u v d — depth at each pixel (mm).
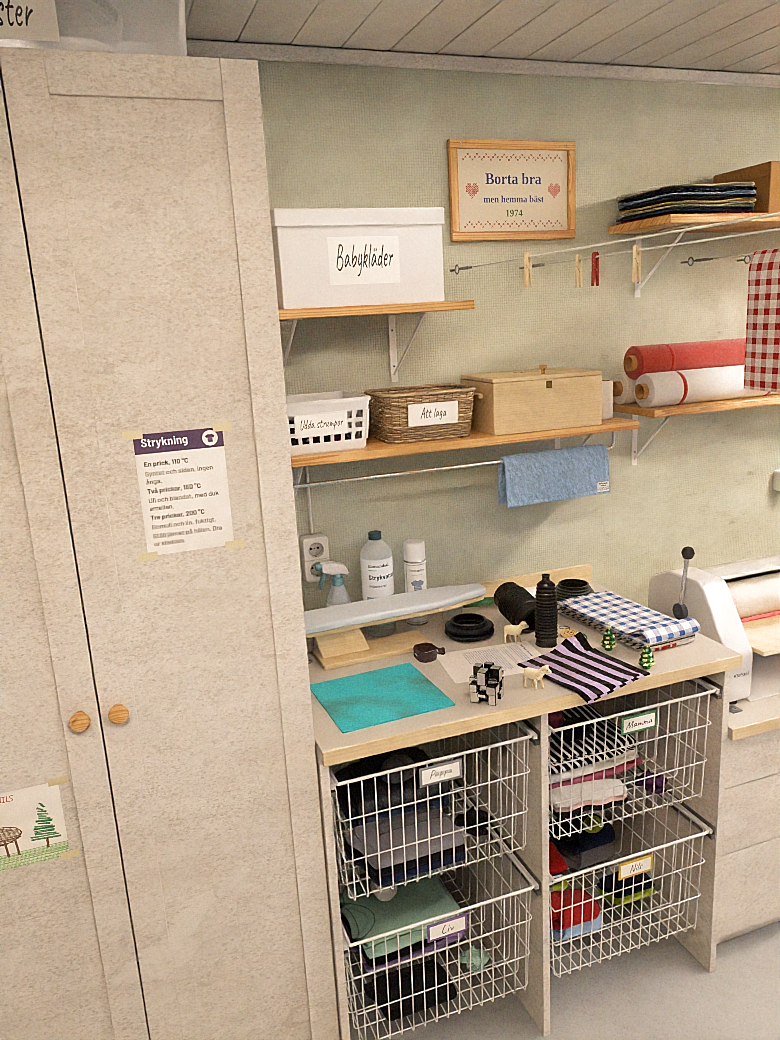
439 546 2229
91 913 1491
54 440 1292
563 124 2096
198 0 1550
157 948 1543
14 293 1229
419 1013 1861
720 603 2034
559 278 2185
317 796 1595
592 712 2266
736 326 2420
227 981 1621
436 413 1909
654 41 1937
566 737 2108
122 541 1370
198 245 1313
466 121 2006
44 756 1400
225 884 1574
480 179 2036
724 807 2001
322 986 1694
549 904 1898
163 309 1315
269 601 1483
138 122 1246
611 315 2264
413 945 2010
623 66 2105
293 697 1532
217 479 1403
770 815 2065
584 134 2122
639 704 2232
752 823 2048
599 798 1933
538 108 2064
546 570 2368
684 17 1784
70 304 1259
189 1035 1617
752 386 2091
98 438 1322
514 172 2064
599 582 2443
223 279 1337
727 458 2514
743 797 2017
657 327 2325
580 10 1709
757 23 1849
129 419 1332
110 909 1494
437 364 2114
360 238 1712
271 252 1347
